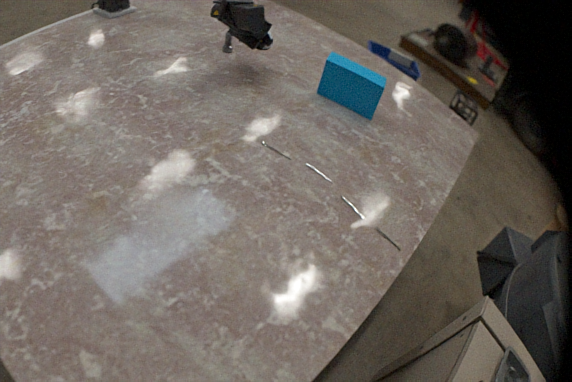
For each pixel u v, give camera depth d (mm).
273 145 754
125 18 1101
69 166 736
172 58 938
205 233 648
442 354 637
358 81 750
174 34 1021
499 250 1035
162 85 868
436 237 1568
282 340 552
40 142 778
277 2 3009
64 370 541
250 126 784
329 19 2868
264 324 566
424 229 646
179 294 595
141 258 628
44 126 805
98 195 696
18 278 617
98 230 657
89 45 1000
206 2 1181
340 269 607
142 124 792
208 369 536
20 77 929
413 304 1399
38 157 755
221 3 701
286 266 613
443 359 611
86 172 726
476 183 1776
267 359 539
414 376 713
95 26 1076
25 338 566
